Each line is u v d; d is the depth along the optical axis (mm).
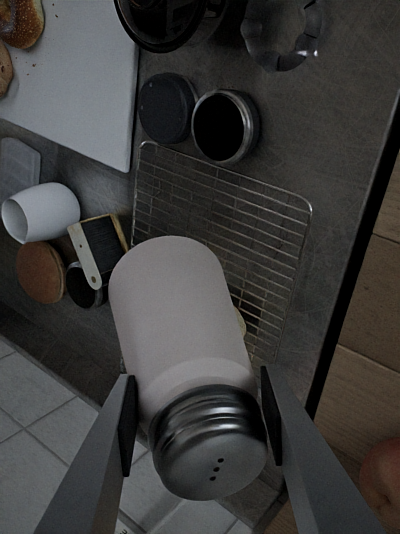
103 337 811
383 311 515
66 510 124
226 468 169
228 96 519
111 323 788
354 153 486
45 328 904
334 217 516
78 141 693
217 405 165
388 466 493
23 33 656
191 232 636
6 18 670
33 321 921
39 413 756
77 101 671
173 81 555
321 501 122
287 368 608
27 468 672
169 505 653
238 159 537
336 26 463
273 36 500
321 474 130
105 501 135
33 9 643
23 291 911
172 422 165
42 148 762
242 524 645
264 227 569
